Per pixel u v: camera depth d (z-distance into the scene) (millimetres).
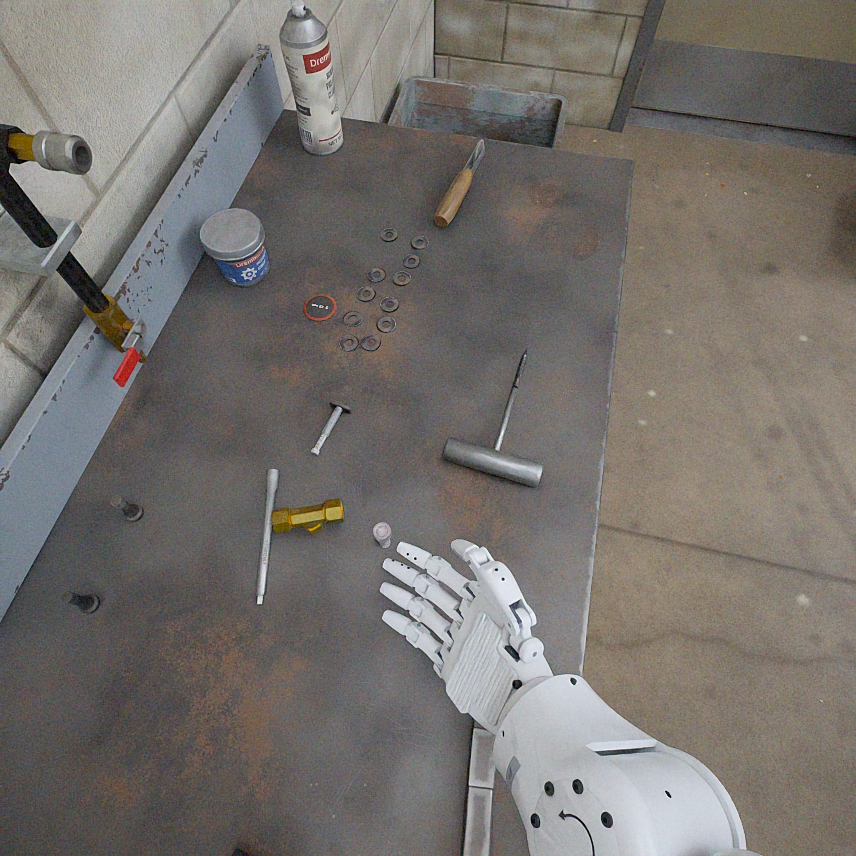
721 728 1294
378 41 1502
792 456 1602
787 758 1266
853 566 1459
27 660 555
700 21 1990
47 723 530
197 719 530
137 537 610
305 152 892
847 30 1914
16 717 532
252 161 874
